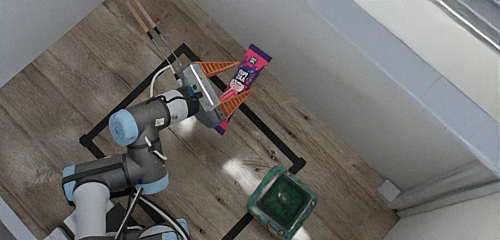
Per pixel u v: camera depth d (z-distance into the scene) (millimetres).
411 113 1059
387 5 852
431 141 1081
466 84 847
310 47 1200
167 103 1148
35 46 1523
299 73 1372
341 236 1420
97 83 1544
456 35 777
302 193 1323
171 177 1465
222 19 1535
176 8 1614
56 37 1570
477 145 578
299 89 1461
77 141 1495
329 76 1237
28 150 1488
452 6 670
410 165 1252
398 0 821
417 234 1151
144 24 1590
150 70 1556
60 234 1384
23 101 1529
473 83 831
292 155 1482
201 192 1453
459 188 1050
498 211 847
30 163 1478
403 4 818
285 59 1377
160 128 1156
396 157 1282
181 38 1585
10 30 1387
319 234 1421
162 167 1151
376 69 614
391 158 1311
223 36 1587
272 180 1334
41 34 1503
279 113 1517
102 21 1602
